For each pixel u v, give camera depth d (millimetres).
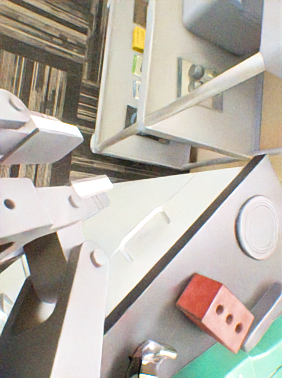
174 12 683
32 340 52
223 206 365
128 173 1161
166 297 313
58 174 1010
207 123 729
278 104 839
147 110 631
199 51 722
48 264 70
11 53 941
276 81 857
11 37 942
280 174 801
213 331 281
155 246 397
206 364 317
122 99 989
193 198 464
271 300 368
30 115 86
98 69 1106
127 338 286
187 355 326
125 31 1005
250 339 333
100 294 64
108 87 962
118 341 280
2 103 73
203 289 303
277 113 838
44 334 51
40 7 996
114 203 749
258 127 813
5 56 931
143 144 1029
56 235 70
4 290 652
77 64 1061
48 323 52
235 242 375
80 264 64
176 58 680
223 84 385
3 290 657
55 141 102
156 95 646
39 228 53
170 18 675
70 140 111
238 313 300
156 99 646
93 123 1087
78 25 1068
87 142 1072
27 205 51
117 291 352
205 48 734
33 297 70
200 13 632
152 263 361
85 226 720
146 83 609
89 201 97
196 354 333
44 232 61
